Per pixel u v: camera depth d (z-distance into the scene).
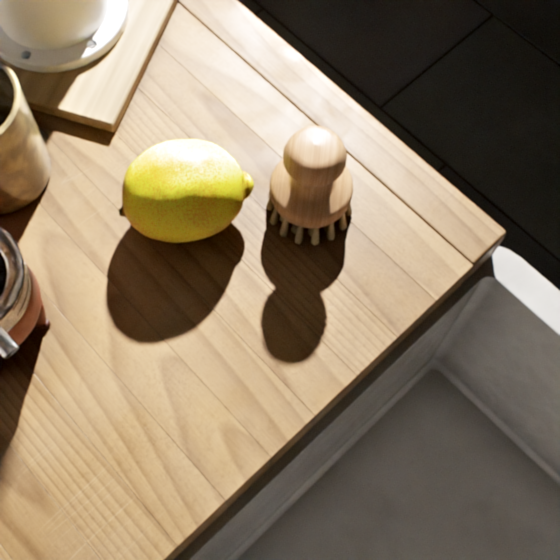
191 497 0.507
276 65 0.644
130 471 0.513
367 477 0.769
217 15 0.665
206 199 0.525
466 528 0.750
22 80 0.622
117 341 0.549
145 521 0.501
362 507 0.757
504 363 0.700
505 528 0.750
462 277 0.578
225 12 0.666
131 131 0.618
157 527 0.499
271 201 0.578
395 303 0.561
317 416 0.541
